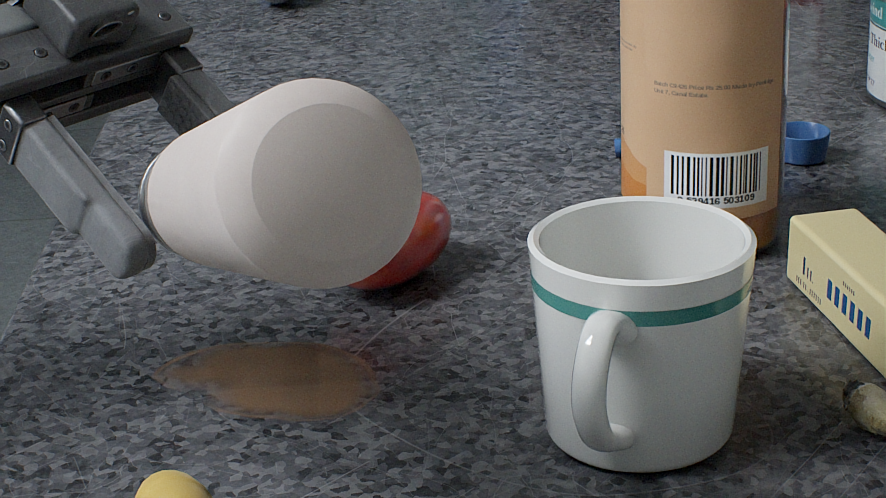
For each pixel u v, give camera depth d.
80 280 0.694
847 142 0.820
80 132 3.640
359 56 1.018
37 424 0.569
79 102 0.482
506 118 0.881
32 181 0.456
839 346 0.598
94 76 0.476
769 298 0.642
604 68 0.967
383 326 0.635
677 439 0.508
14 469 0.538
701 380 0.499
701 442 0.514
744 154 0.654
